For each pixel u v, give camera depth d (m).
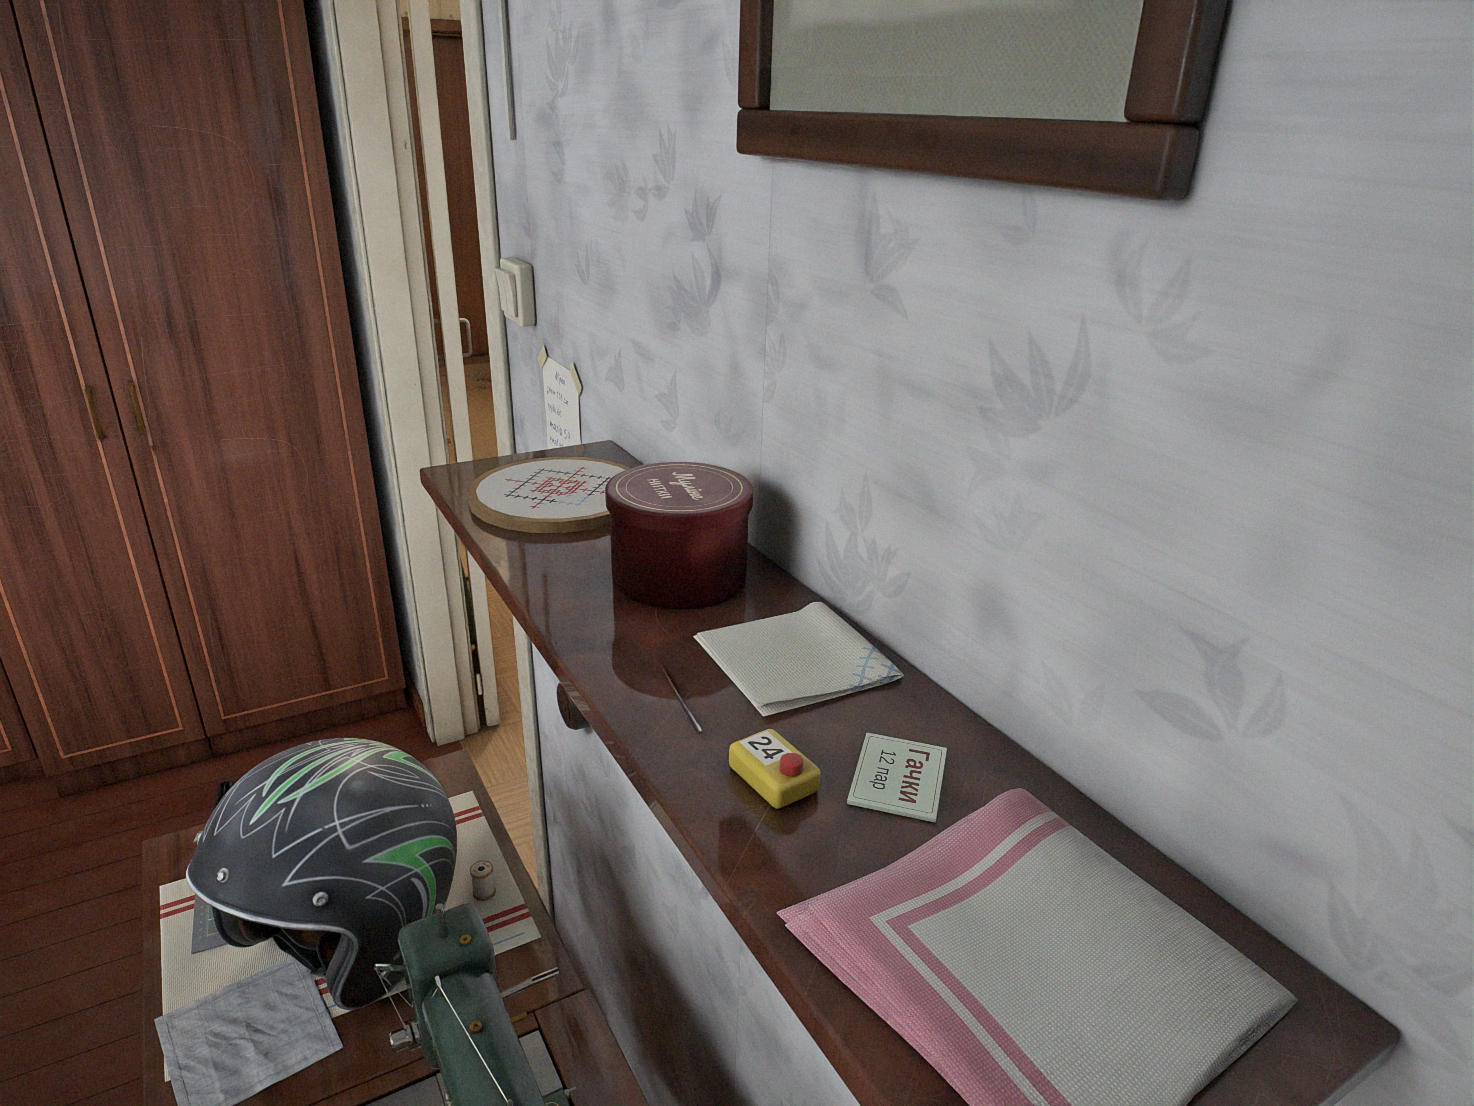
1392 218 0.307
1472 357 0.295
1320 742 0.366
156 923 1.100
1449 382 0.303
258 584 2.381
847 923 0.394
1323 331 0.335
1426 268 0.302
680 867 1.054
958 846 0.430
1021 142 0.412
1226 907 0.414
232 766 2.524
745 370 0.705
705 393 0.769
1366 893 0.361
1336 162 0.319
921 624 0.578
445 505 0.806
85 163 1.866
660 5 0.706
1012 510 0.490
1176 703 0.423
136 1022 1.811
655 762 0.496
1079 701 0.475
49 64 1.776
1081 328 0.428
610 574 0.693
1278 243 0.342
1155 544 0.416
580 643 0.604
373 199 1.998
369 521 2.462
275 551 2.370
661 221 0.777
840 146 0.523
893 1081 0.335
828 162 0.538
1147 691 0.436
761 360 0.681
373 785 0.970
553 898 1.686
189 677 2.406
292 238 2.109
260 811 0.914
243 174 2.012
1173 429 0.397
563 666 0.580
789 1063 0.894
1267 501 0.366
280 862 0.891
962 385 0.504
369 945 0.945
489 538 0.744
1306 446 0.348
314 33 2.116
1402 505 0.323
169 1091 0.912
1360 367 0.326
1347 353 0.329
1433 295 0.302
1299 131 0.328
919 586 0.572
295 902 0.890
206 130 1.947
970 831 0.434
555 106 0.930
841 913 0.399
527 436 1.244
